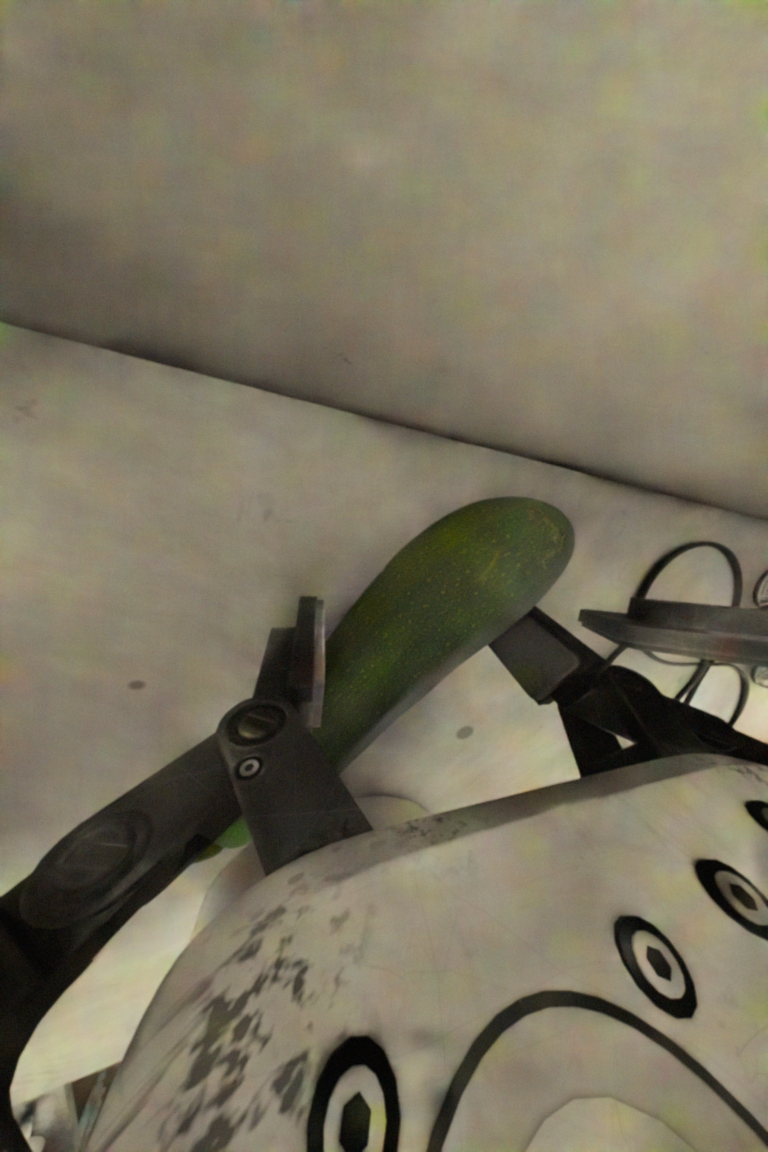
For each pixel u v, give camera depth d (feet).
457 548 0.236
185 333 0.229
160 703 0.327
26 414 0.237
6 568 0.256
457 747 0.507
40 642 0.278
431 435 0.352
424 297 0.179
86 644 0.290
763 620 0.182
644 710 0.204
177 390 0.264
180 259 0.168
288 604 0.346
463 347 0.218
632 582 0.551
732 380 0.227
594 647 0.563
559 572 0.260
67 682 0.293
